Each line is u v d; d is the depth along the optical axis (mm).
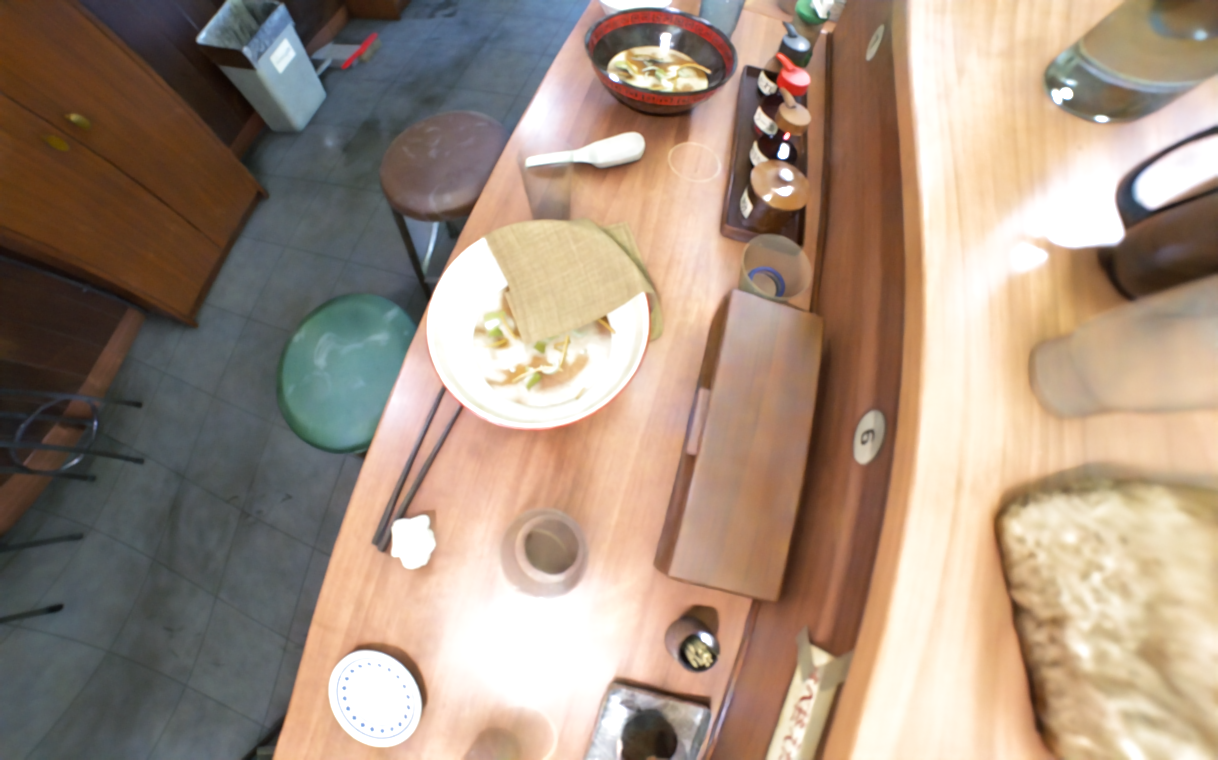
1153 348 248
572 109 585
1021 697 192
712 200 543
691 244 525
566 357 447
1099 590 176
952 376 242
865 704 196
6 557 1173
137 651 1098
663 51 573
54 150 887
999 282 261
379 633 411
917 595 208
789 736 263
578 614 419
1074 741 175
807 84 472
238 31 1346
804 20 551
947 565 212
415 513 444
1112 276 260
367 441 753
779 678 319
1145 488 191
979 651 199
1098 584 177
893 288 328
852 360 375
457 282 431
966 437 232
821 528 346
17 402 1127
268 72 1340
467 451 461
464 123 922
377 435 464
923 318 256
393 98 1666
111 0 1105
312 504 1236
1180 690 169
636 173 554
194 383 1335
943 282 259
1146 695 167
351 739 379
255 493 1241
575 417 380
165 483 1241
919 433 235
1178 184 285
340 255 1457
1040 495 204
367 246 1464
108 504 1217
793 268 519
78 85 897
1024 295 259
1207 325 253
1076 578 179
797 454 377
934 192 280
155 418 1300
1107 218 278
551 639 413
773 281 506
